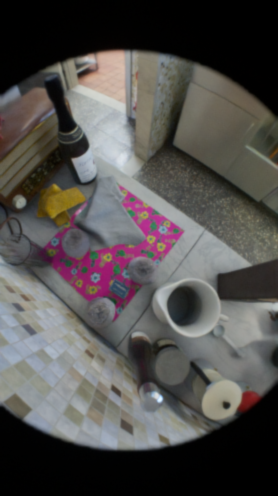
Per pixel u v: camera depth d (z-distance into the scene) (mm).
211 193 1587
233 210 1542
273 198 1330
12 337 206
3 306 251
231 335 462
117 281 486
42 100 419
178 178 1627
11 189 461
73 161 467
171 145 1731
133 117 1824
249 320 471
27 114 405
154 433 217
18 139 391
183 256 521
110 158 1693
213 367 442
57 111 346
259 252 1442
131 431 193
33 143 430
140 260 468
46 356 226
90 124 1820
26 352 202
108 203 545
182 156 1695
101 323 419
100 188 561
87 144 450
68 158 459
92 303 440
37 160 477
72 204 543
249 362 441
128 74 1380
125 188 580
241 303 484
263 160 1136
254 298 330
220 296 469
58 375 208
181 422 306
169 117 1426
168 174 1639
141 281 451
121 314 481
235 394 296
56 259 520
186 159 1685
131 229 528
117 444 154
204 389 319
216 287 497
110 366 346
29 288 396
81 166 492
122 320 477
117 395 262
